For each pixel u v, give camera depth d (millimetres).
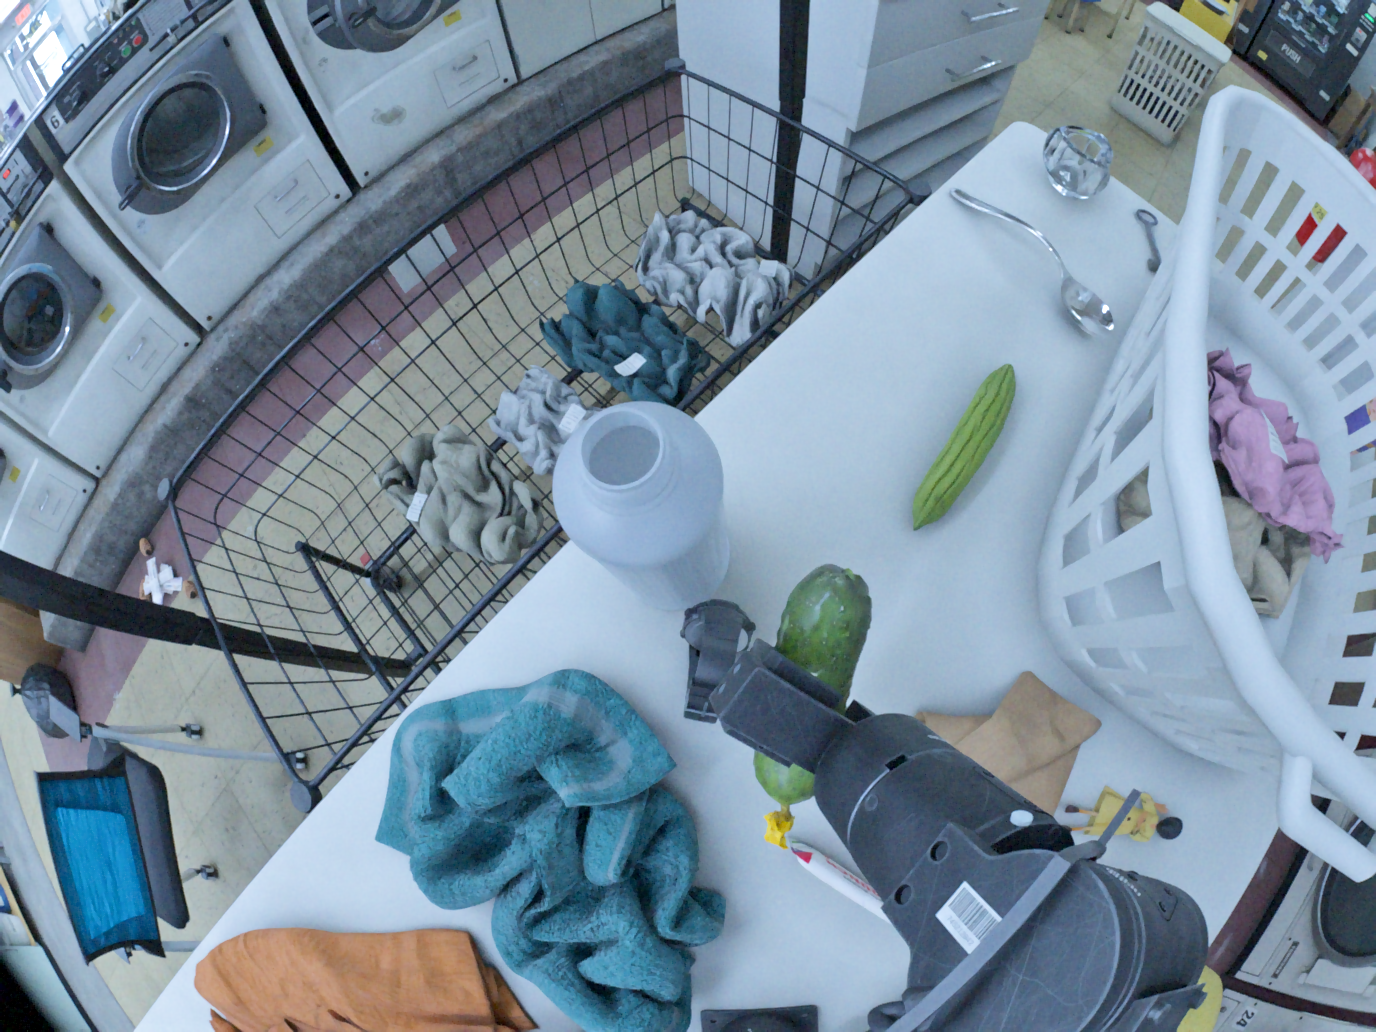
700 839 355
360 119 1310
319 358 1506
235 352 1293
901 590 436
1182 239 249
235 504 1294
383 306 1587
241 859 852
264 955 220
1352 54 2006
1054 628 398
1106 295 570
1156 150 2092
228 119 916
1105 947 67
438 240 824
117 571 1113
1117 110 2191
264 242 1281
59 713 403
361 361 1502
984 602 432
